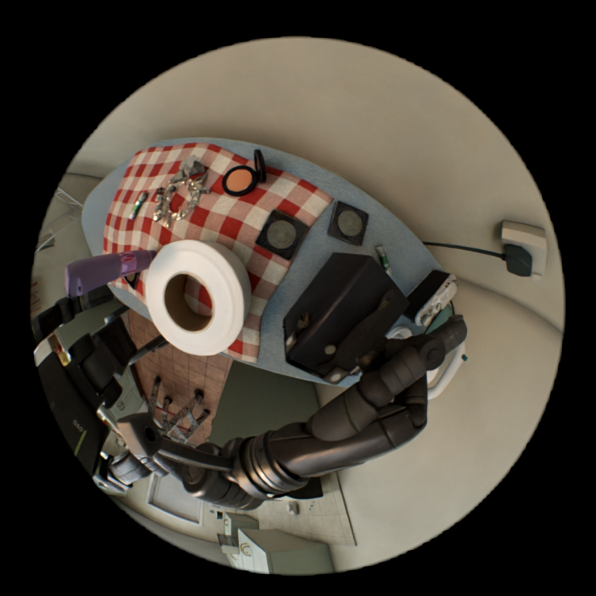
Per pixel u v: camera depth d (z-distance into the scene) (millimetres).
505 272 108
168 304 165
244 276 188
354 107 68
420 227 271
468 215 117
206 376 1314
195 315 212
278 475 61
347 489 319
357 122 94
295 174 168
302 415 742
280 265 211
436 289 201
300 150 211
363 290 128
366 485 276
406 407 55
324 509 285
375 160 159
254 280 214
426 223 239
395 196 227
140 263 138
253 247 198
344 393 76
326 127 126
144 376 1270
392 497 159
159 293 150
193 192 155
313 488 355
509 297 128
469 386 200
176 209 159
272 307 233
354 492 284
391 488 194
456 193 103
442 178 102
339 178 174
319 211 190
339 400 74
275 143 203
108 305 766
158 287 148
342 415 65
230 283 160
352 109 73
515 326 101
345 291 128
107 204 101
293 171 166
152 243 169
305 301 195
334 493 338
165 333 170
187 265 145
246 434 512
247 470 64
